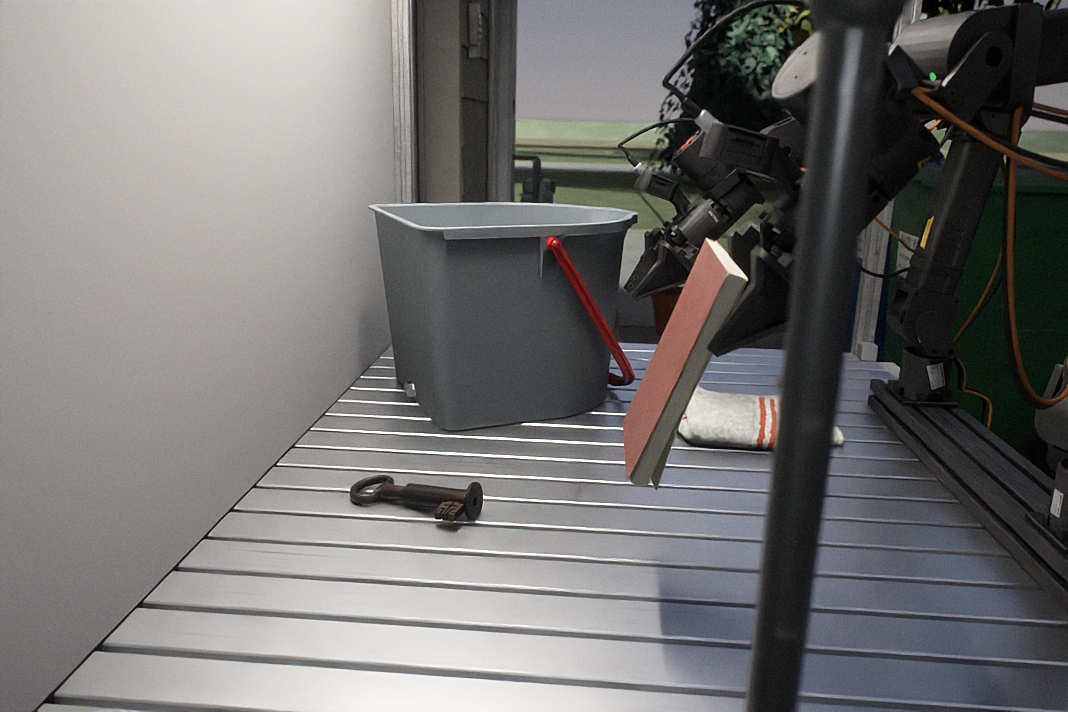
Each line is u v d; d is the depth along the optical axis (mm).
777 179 580
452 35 2519
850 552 772
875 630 651
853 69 226
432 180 2644
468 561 740
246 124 825
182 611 655
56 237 543
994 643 638
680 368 597
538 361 1064
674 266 1025
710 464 967
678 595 694
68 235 555
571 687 577
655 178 1006
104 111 589
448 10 2500
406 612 661
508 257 1003
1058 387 695
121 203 615
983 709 568
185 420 727
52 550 553
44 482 541
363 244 1256
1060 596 689
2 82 488
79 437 577
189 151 713
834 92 229
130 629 630
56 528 556
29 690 536
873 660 614
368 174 1267
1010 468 872
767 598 276
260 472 899
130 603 651
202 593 680
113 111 600
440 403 1040
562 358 1077
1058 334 2687
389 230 1115
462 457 970
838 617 668
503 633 636
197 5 716
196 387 744
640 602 682
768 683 282
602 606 675
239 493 847
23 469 521
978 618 674
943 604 690
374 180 1302
